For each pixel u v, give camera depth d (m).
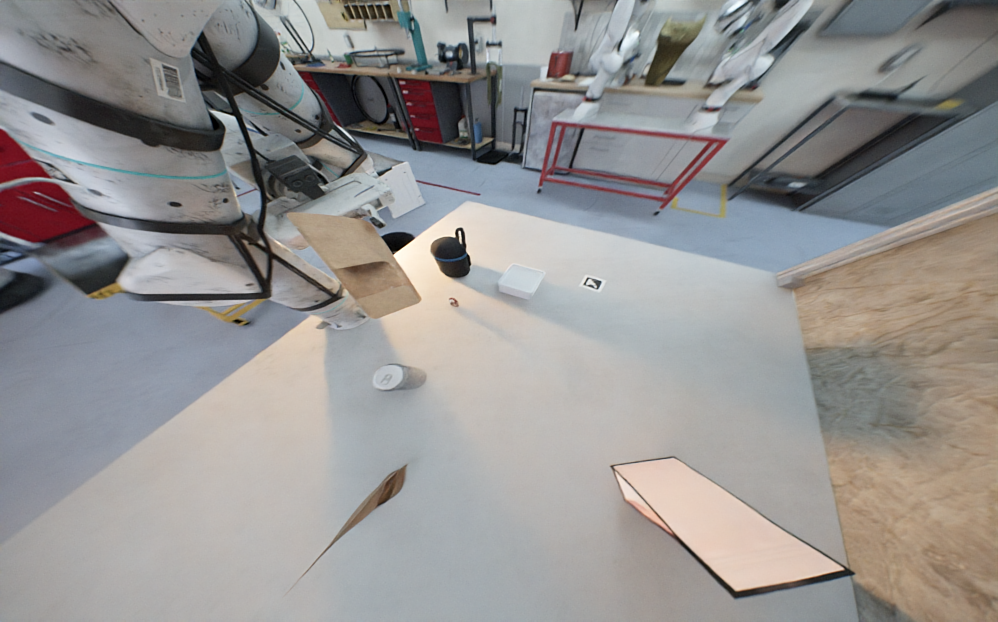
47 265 0.965
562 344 0.596
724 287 0.707
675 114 1.796
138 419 1.105
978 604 0.267
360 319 0.634
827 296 0.599
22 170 1.698
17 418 1.116
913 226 0.489
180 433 0.481
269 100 0.242
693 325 0.625
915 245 0.498
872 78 1.572
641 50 1.876
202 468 0.444
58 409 1.139
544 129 2.250
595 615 0.330
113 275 0.920
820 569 0.231
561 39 2.004
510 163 2.871
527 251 0.825
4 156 1.626
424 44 2.448
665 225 2.015
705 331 0.613
